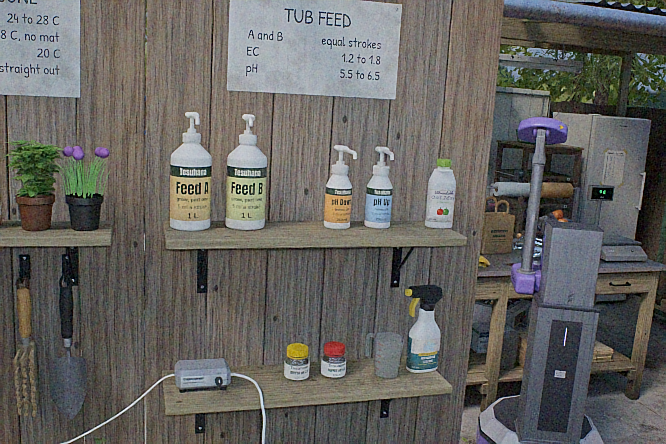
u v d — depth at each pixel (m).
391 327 1.684
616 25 2.845
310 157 1.537
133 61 1.389
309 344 1.631
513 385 4.197
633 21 2.853
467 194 1.669
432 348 1.603
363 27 1.510
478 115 1.635
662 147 6.054
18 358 1.392
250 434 1.635
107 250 1.451
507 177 5.854
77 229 1.320
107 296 1.471
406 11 1.531
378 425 1.732
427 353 1.600
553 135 2.948
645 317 3.957
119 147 1.415
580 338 2.876
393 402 1.730
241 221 1.409
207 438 1.605
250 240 1.341
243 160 1.385
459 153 1.641
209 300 1.538
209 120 1.459
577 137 5.827
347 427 1.707
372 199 1.504
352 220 1.597
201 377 1.430
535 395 2.956
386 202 1.505
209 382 1.438
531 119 2.959
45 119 1.363
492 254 3.938
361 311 1.652
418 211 1.641
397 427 1.749
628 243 3.997
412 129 1.594
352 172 1.573
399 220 1.631
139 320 1.502
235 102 1.465
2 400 1.450
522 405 3.052
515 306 5.176
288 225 1.497
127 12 1.366
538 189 2.987
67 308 1.400
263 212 1.436
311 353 1.637
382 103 1.560
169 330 1.526
